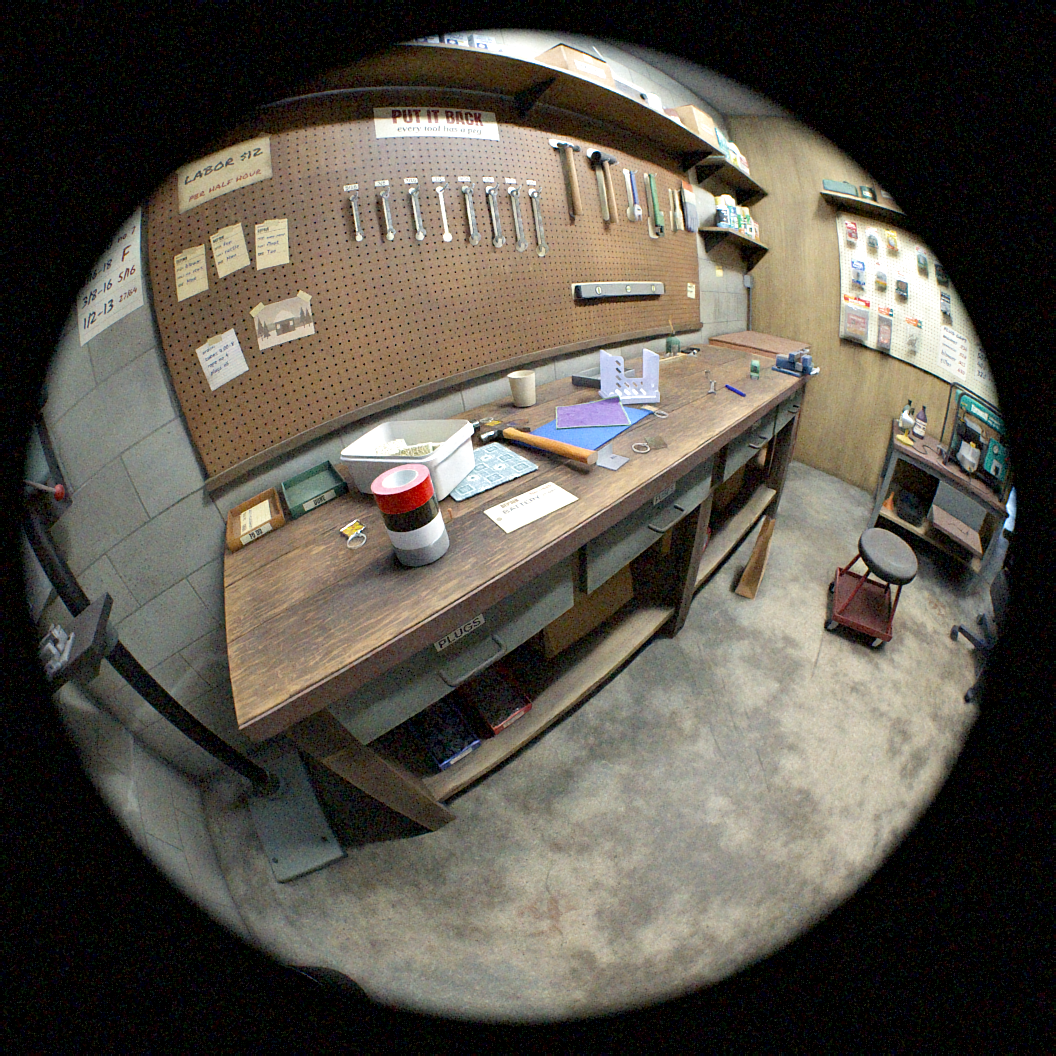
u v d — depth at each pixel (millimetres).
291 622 508
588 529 635
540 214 978
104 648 455
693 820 833
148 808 525
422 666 554
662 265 1441
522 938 598
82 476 480
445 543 600
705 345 1835
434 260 889
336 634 483
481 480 774
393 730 1058
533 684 1159
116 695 656
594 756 1088
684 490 878
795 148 991
